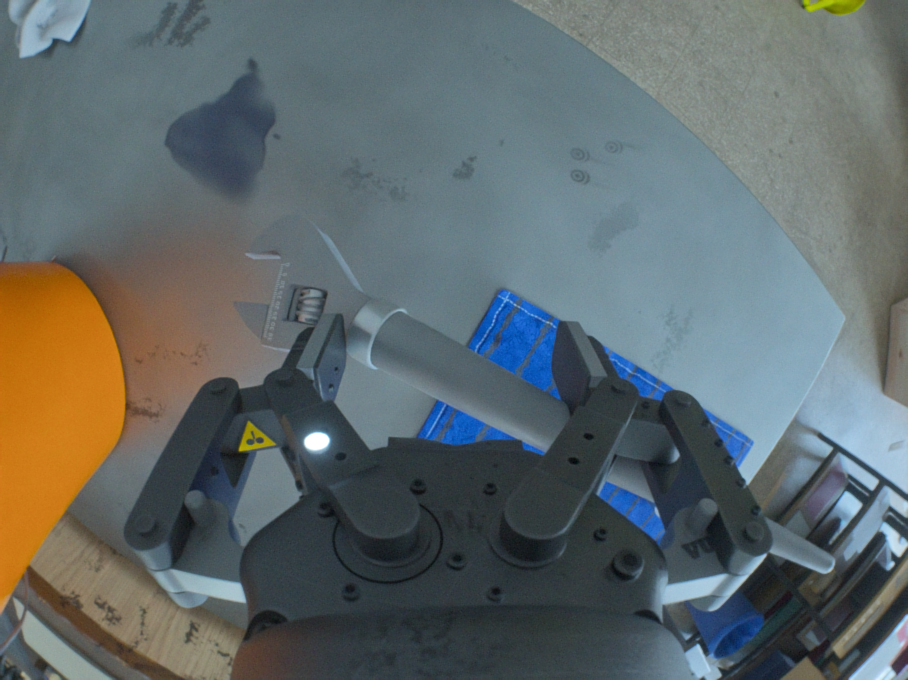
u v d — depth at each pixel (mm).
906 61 942
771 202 1160
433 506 85
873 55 966
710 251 289
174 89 238
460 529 80
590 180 273
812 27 964
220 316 284
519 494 77
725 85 1056
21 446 151
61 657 260
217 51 234
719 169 273
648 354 306
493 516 83
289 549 73
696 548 80
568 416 140
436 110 258
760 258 292
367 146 261
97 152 243
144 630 317
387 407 306
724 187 277
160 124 244
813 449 1431
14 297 175
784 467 1436
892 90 1010
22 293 185
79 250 262
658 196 277
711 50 1023
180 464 86
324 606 64
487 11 239
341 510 75
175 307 280
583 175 272
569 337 145
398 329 156
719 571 74
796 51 1004
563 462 88
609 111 261
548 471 86
